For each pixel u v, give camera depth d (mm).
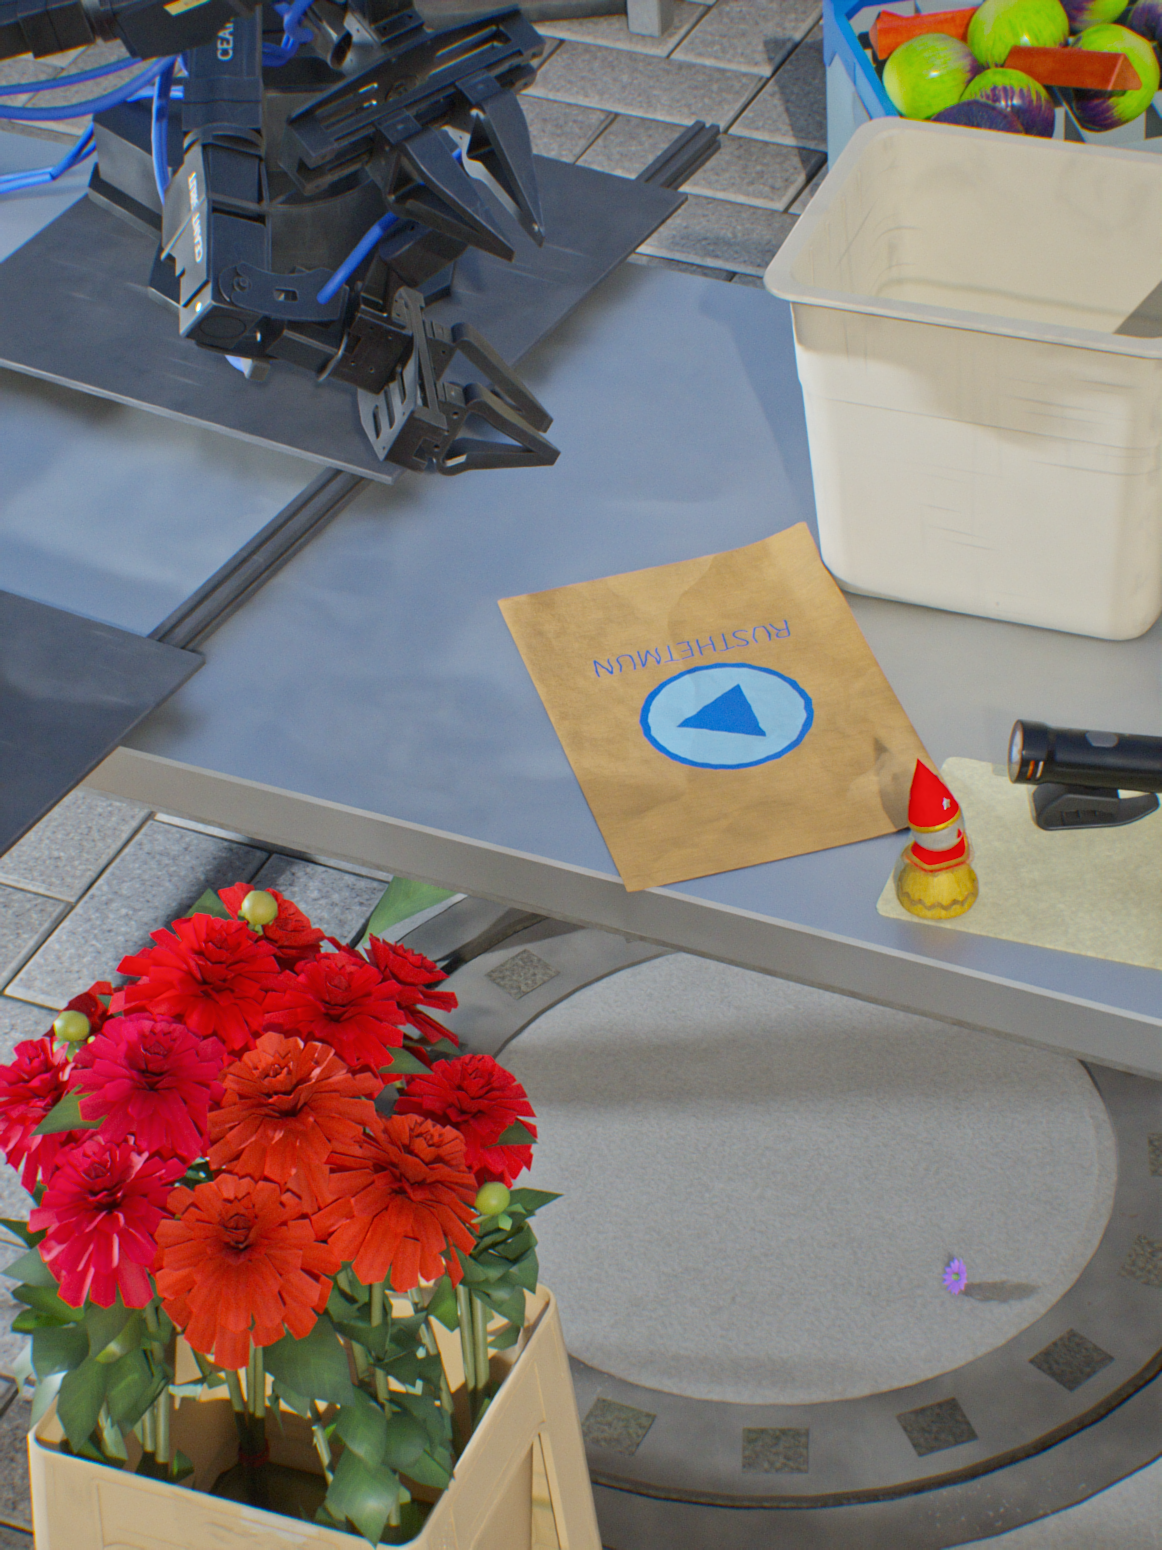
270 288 2459
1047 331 2473
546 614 2674
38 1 2277
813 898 2452
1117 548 2567
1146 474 2529
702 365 2881
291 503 2748
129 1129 2272
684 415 2837
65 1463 2414
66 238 3000
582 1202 3019
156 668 2611
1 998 3222
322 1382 2257
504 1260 2413
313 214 2865
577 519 2753
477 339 2545
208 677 2646
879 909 2438
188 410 2826
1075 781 2454
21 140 3159
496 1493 2440
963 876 2421
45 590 2726
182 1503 2392
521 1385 2448
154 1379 2380
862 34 3811
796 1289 2942
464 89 2235
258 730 2602
